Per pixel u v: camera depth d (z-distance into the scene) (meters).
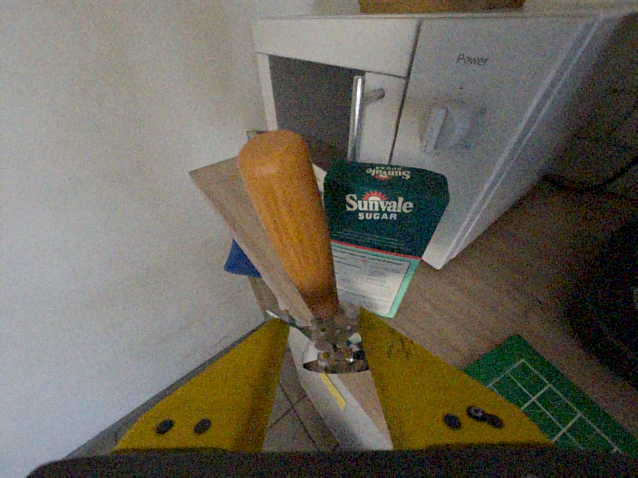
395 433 0.080
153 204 0.548
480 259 0.337
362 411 0.339
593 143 0.428
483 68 0.179
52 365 0.616
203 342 0.961
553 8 0.212
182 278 0.717
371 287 0.243
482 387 0.079
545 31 0.148
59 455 0.815
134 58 0.400
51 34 0.337
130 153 0.469
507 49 0.164
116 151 0.453
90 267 0.540
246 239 0.382
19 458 0.717
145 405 0.946
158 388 0.948
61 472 0.052
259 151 0.063
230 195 0.476
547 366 0.234
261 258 0.352
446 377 0.084
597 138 0.422
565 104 0.218
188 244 0.664
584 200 0.427
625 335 0.217
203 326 0.905
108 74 0.392
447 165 0.235
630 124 0.387
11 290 0.474
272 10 0.481
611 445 0.192
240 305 0.976
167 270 0.670
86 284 0.556
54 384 0.650
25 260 0.461
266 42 0.375
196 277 0.749
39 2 0.317
